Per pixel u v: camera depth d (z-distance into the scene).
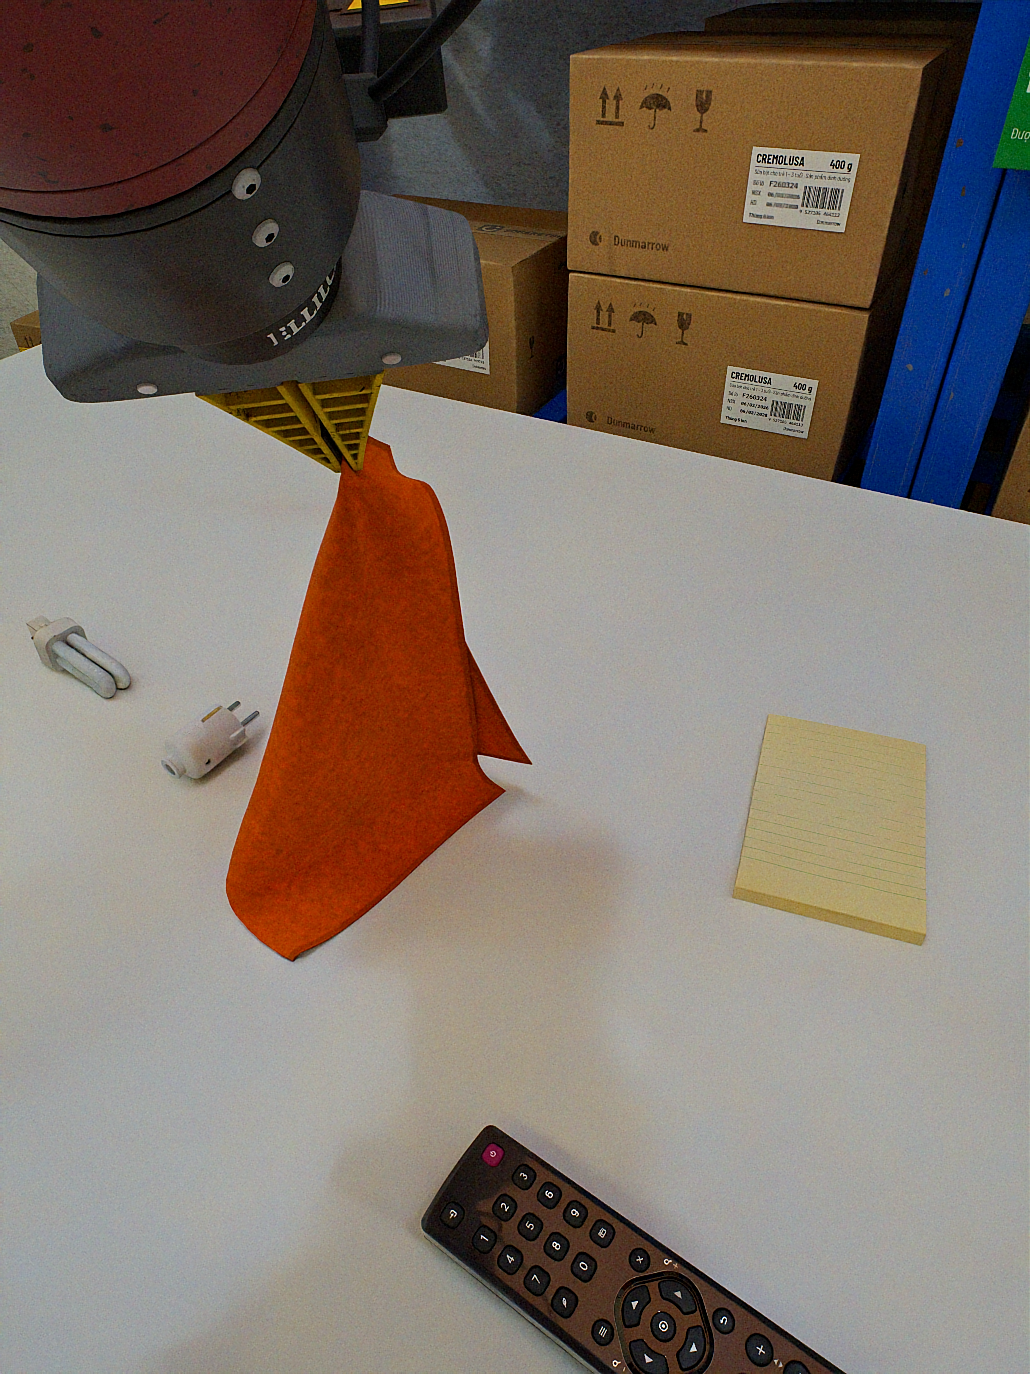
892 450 0.915
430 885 0.520
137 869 0.534
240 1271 0.374
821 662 0.663
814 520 0.815
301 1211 0.390
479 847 0.540
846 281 0.871
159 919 0.507
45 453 0.963
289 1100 0.427
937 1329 0.352
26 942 0.498
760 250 0.890
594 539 0.801
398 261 0.248
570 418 1.108
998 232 0.764
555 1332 0.338
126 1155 0.410
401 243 0.249
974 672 0.650
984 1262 0.369
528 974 0.474
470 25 1.571
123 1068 0.441
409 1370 0.347
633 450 0.931
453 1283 0.368
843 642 0.680
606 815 0.556
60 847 0.549
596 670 0.663
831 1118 0.414
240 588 0.757
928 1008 0.454
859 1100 0.420
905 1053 0.436
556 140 1.616
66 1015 0.464
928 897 0.504
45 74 0.120
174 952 0.491
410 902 0.511
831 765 0.568
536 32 1.526
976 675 0.647
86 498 0.884
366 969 0.479
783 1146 0.405
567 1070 0.435
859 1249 0.374
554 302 1.137
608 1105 0.421
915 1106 0.417
